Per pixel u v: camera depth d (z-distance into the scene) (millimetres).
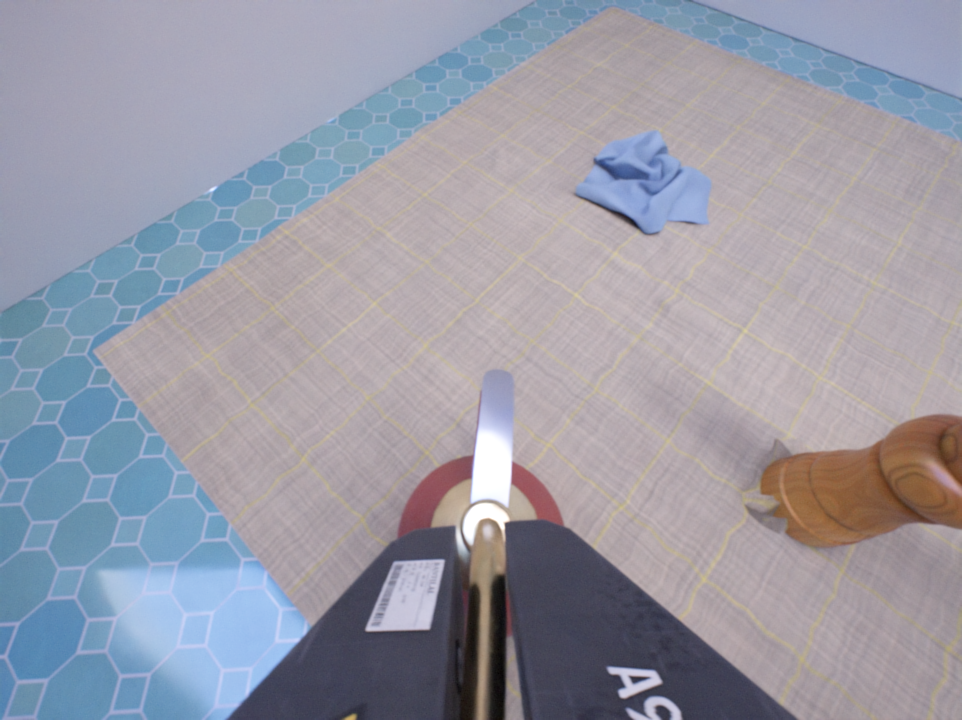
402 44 437
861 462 200
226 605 230
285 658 63
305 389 289
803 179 388
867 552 242
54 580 236
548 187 382
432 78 464
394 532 246
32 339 308
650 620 64
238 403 284
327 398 286
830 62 480
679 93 450
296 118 400
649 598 69
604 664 57
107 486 259
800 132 420
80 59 268
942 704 209
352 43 396
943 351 304
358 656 62
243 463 265
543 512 173
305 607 229
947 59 436
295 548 242
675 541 243
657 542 243
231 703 210
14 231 295
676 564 238
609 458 267
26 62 252
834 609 229
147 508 254
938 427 172
